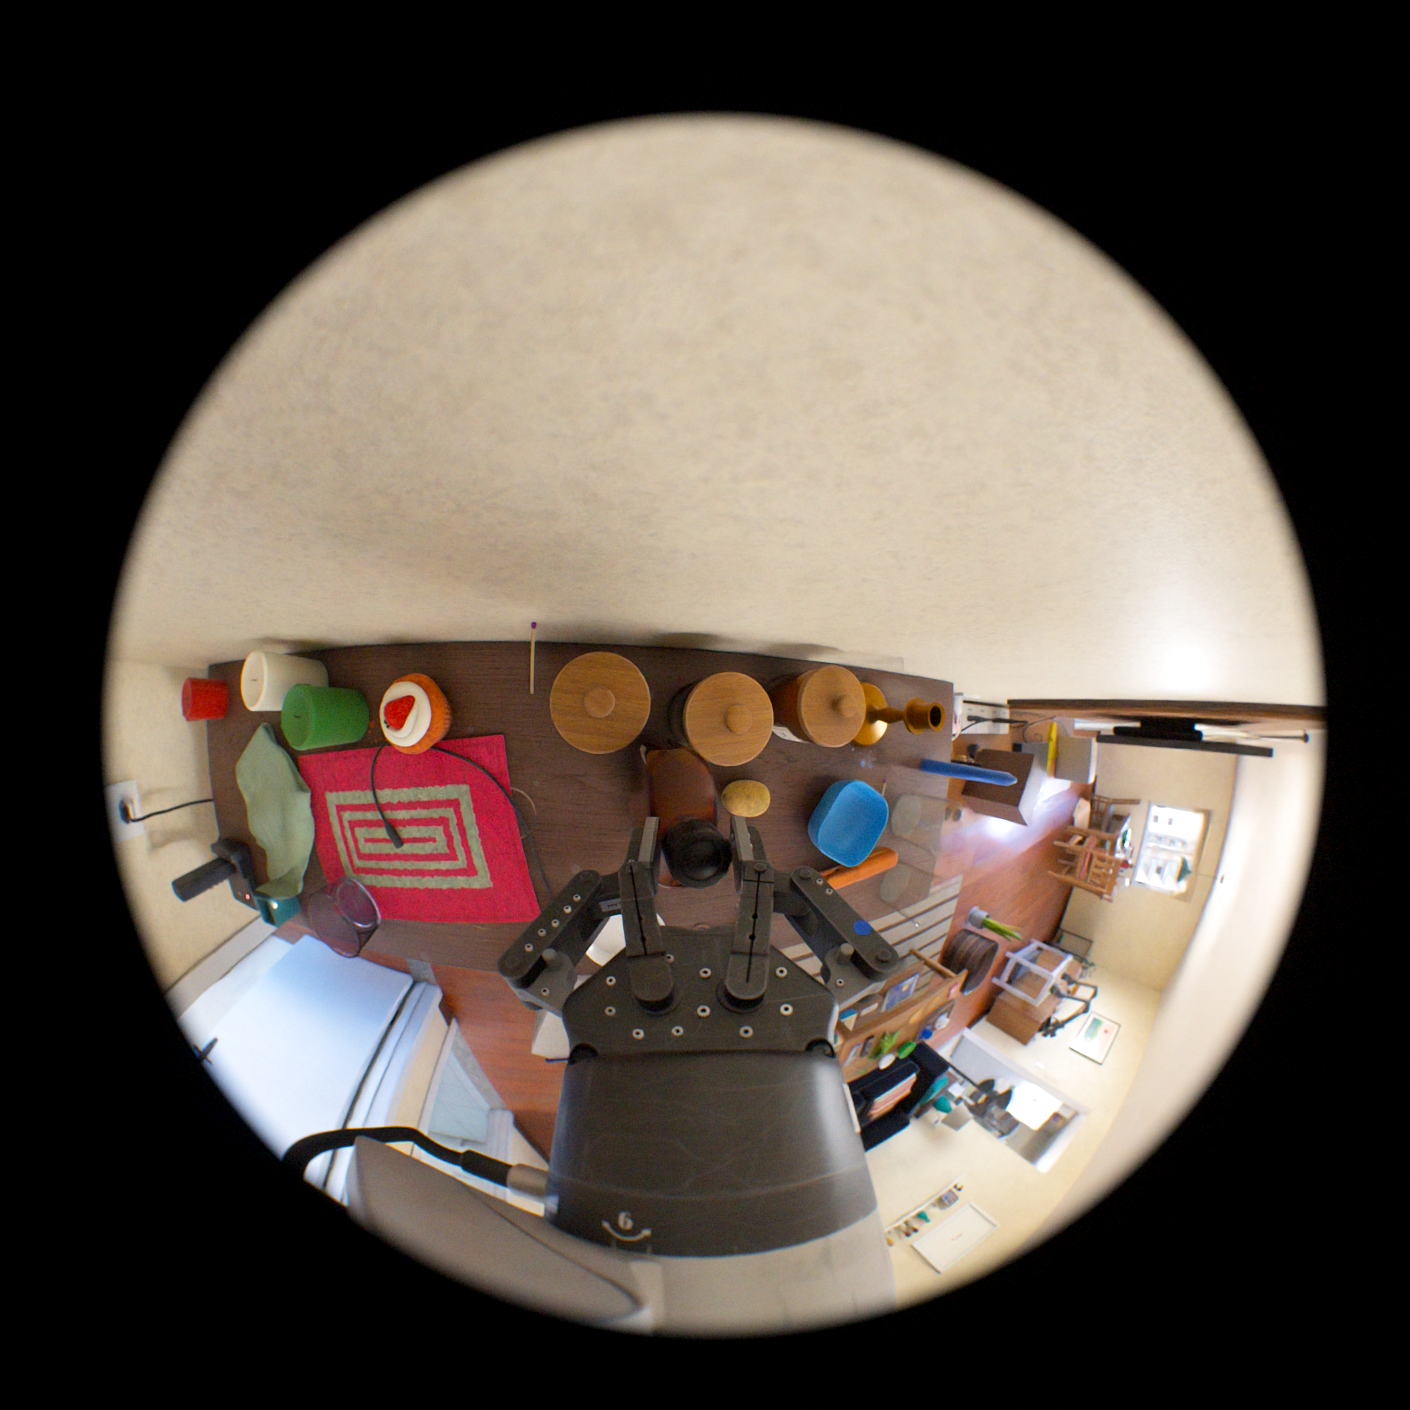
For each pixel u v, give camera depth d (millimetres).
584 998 77
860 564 137
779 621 247
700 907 381
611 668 252
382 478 54
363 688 253
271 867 175
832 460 72
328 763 234
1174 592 52
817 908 114
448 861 288
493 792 305
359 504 59
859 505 92
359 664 250
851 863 395
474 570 137
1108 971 1837
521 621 242
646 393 52
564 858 333
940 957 1804
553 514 100
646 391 51
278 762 189
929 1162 801
